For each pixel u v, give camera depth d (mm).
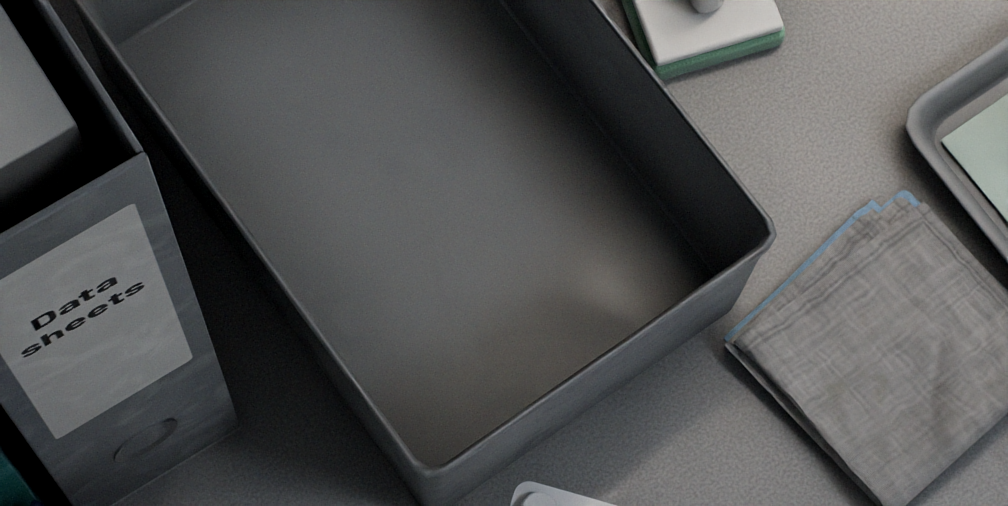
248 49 1066
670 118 977
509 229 1042
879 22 1076
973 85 1057
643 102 994
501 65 1065
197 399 947
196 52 1065
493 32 1070
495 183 1049
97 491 976
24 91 730
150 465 988
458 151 1053
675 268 1038
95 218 728
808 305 1027
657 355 1011
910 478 999
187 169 1003
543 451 1015
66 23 1071
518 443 979
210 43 1067
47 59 825
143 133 1056
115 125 723
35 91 731
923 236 1039
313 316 1029
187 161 981
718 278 945
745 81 1067
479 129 1056
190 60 1064
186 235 1042
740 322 1031
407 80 1063
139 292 806
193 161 956
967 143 1055
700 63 1058
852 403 1013
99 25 973
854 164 1056
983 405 1008
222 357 1025
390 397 1019
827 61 1070
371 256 1038
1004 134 1057
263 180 1048
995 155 1054
